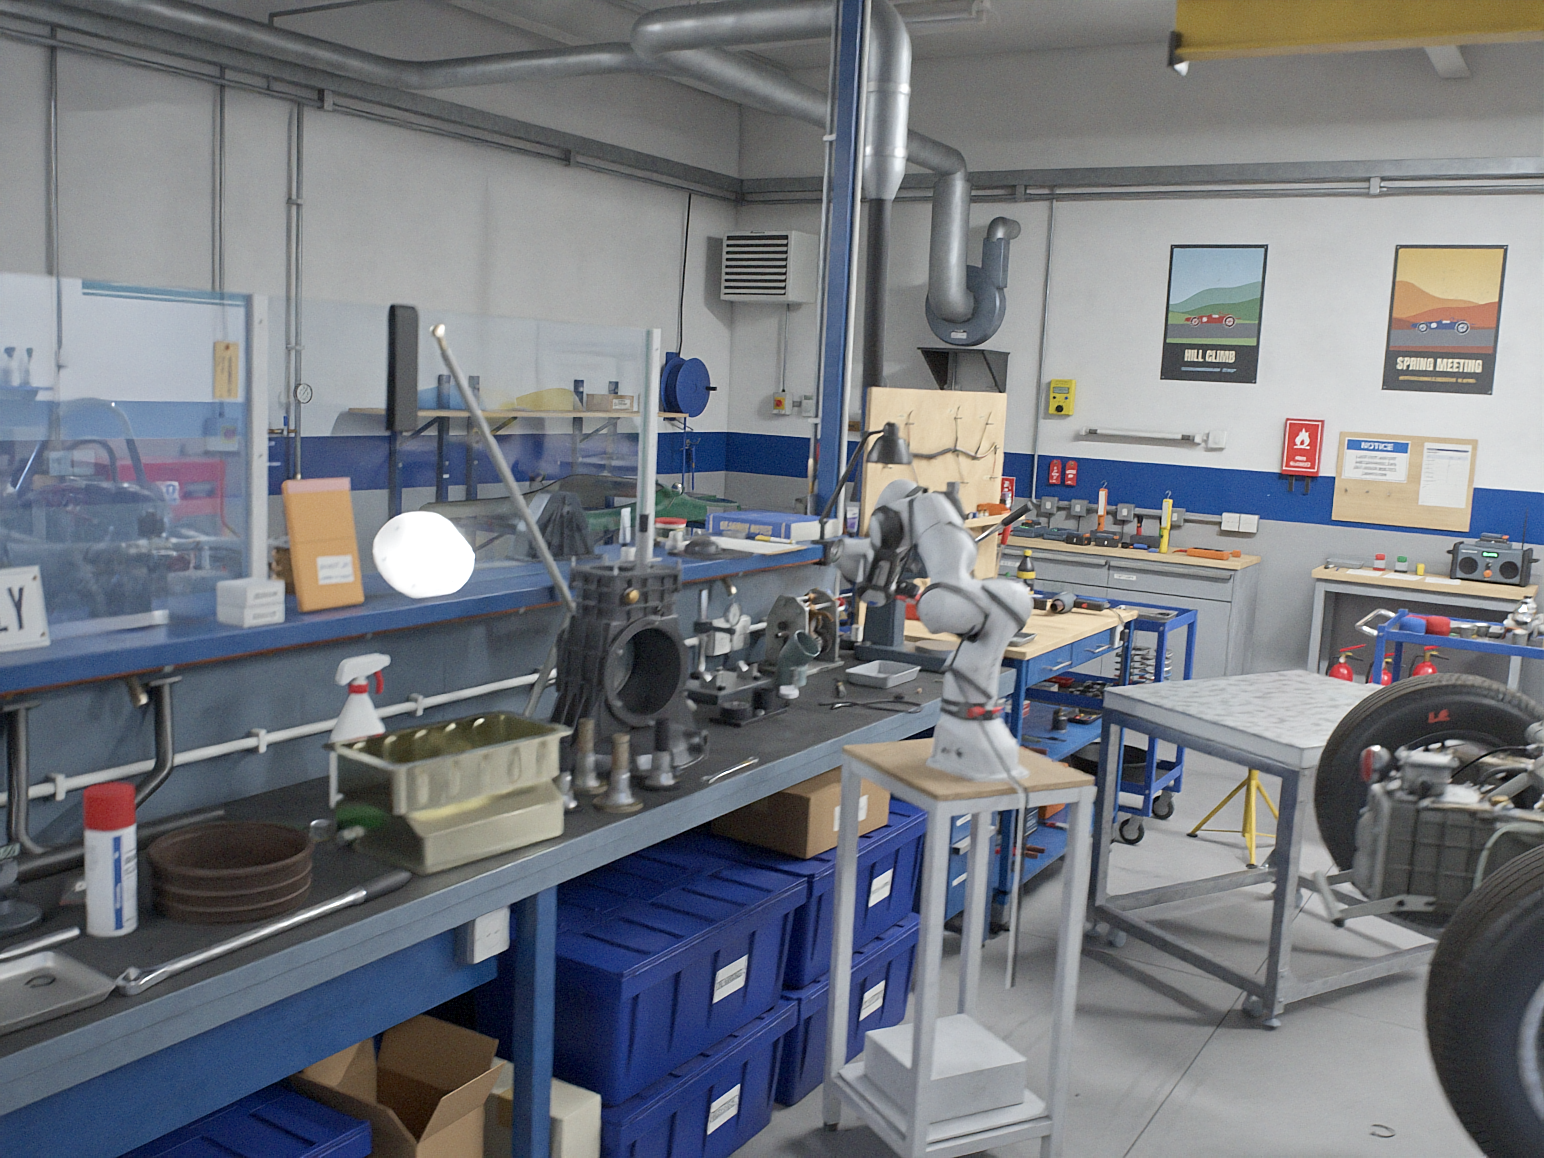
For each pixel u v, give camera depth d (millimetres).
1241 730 3892
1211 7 3212
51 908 2061
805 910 3235
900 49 4549
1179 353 7435
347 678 2560
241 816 2524
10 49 4842
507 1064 2749
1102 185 7565
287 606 2711
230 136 5636
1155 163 7410
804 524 4248
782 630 3986
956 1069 3008
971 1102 3016
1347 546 7094
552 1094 2643
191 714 2519
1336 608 7148
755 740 3242
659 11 4988
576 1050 2725
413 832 2275
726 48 6242
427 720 3028
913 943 3717
